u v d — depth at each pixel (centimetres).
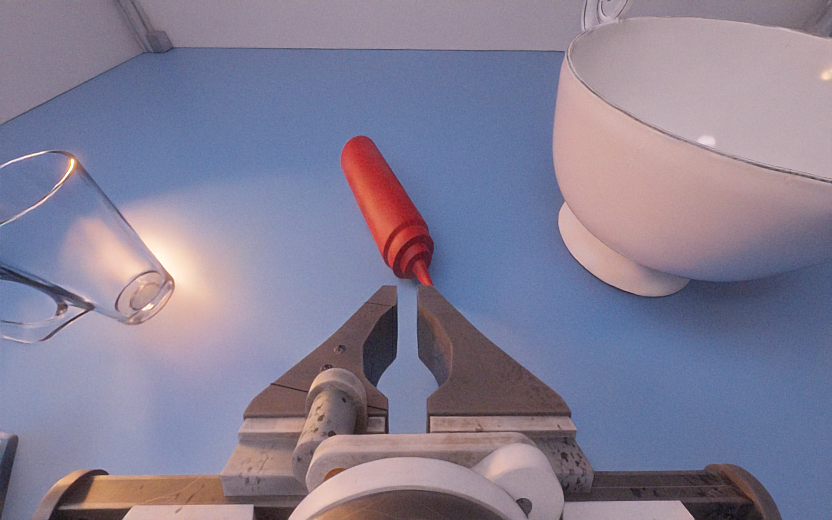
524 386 8.0
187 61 70.3
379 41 66.3
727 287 24.9
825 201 11.8
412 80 55.5
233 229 33.0
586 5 27.8
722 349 21.8
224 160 42.1
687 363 21.3
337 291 27.0
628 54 26.8
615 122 16.2
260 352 23.8
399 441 5.1
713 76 25.4
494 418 7.1
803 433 18.4
